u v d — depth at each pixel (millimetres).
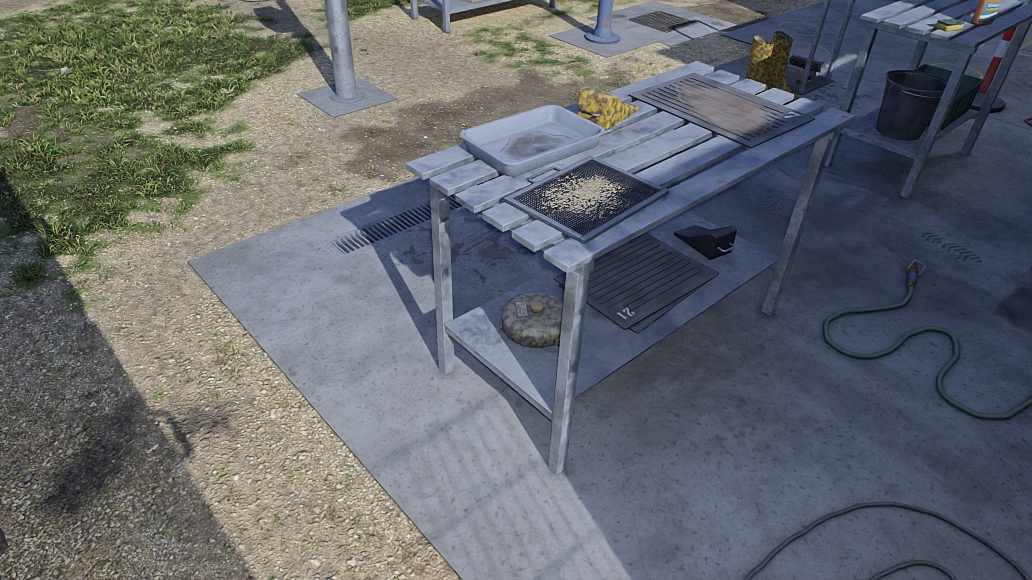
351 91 4158
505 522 1902
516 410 2229
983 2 3037
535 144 1966
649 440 2145
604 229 1610
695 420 2216
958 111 3547
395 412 2208
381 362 2387
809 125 2130
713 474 2050
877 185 3497
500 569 1792
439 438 2129
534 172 1842
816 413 2254
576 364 1784
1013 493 2025
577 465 2062
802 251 3003
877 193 3431
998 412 2279
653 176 1842
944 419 2248
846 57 5026
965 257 3001
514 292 2344
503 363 2068
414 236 3014
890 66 4899
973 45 2888
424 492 1972
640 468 2060
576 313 1661
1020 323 2651
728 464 2080
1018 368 2450
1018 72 4873
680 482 2024
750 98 2271
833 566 1824
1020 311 2710
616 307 2269
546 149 1941
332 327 2525
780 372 2401
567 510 1938
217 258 2845
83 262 2761
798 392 2327
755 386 2344
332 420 2175
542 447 2112
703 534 1889
